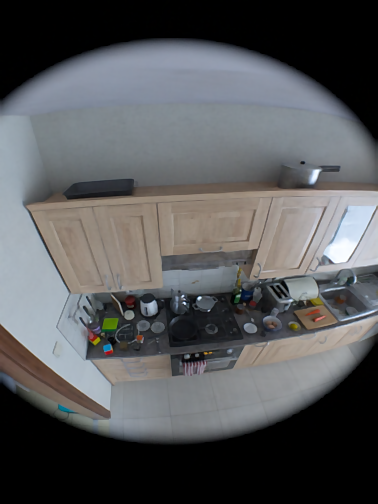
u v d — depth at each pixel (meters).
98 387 1.574
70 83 0.434
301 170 1.023
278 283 1.841
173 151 1.156
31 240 0.970
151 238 1.117
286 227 1.163
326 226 1.187
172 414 1.685
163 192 1.137
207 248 1.201
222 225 1.111
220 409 1.707
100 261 1.183
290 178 1.085
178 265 1.304
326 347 1.950
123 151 1.128
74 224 1.023
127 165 1.179
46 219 0.984
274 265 1.352
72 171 1.164
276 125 1.104
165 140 1.114
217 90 0.643
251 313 1.764
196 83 0.537
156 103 0.985
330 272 1.992
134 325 1.689
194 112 1.035
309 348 1.874
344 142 1.181
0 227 0.753
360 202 1.100
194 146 1.148
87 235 1.066
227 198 1.011
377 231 1.266
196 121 1.065
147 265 1.248
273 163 1.248
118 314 1.798
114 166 1.175
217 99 0.864
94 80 0.439
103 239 1.091
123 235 1.089
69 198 0.984
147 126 1.059
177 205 1.010
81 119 0.999
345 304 1.950
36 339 0.895
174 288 1.879
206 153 1.179
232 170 1.257
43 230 1.020
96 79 0.431
